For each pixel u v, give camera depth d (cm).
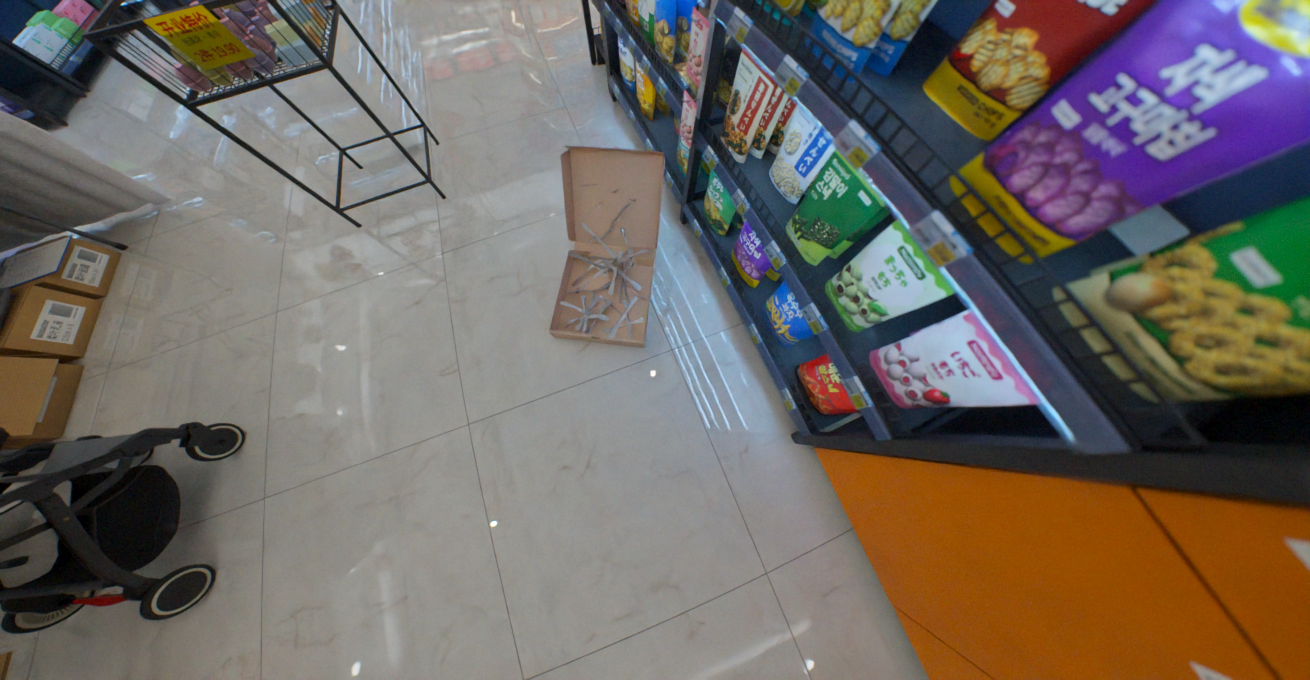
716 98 77.4
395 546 82.0
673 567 80.6
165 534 73.4
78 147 148.9
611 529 84.1
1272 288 16.9
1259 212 28.0
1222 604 21.8
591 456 91.2
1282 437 22.4
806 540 82.5
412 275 114.2
